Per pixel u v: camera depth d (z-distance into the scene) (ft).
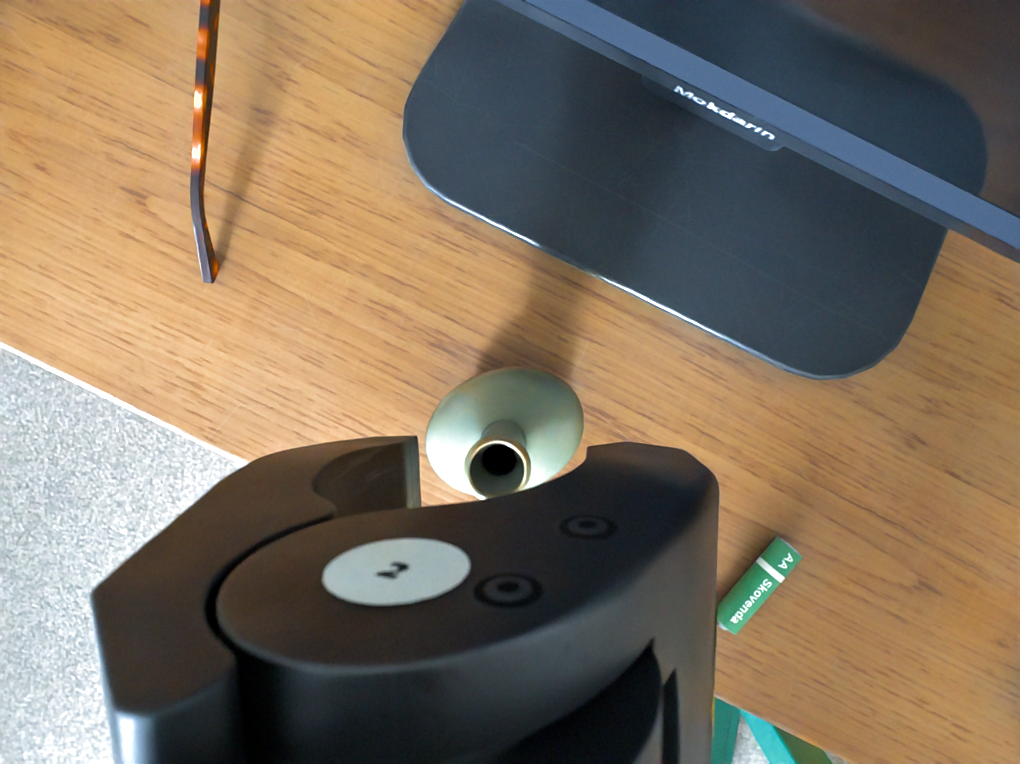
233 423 1.193
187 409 1.192
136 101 1.164
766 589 1.154
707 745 0.445
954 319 1.174
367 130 1.163
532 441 0.931
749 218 1.122
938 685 1.209
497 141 1.119
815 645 1.207
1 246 1.179
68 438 3.187
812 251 1.124
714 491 0.423
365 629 0.267
